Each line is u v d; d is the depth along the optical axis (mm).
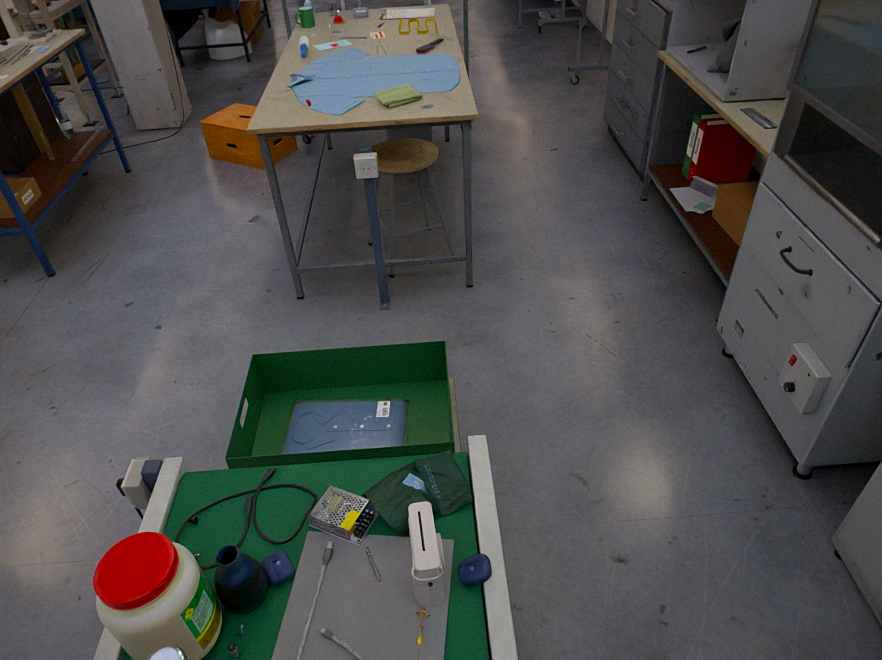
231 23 5945
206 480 1290
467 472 1276
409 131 3807
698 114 3115
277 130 2409
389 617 1049
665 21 3110
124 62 4396
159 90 4533
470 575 1074
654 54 3269
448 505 1212
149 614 885
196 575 949
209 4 5546
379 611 1058
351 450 1516
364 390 1889
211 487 1276
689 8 2913
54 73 4879
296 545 1166
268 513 1222
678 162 3592
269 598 1089
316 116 2470
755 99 2529
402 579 1100
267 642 1030
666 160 3580
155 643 912
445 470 1251
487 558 1088
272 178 2567
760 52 2388
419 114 2435
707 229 2869
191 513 1230
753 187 2825
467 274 2931
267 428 1789
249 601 1033
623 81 3790
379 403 1797
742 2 2908
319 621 1049
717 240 2795
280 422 1805
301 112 2511
